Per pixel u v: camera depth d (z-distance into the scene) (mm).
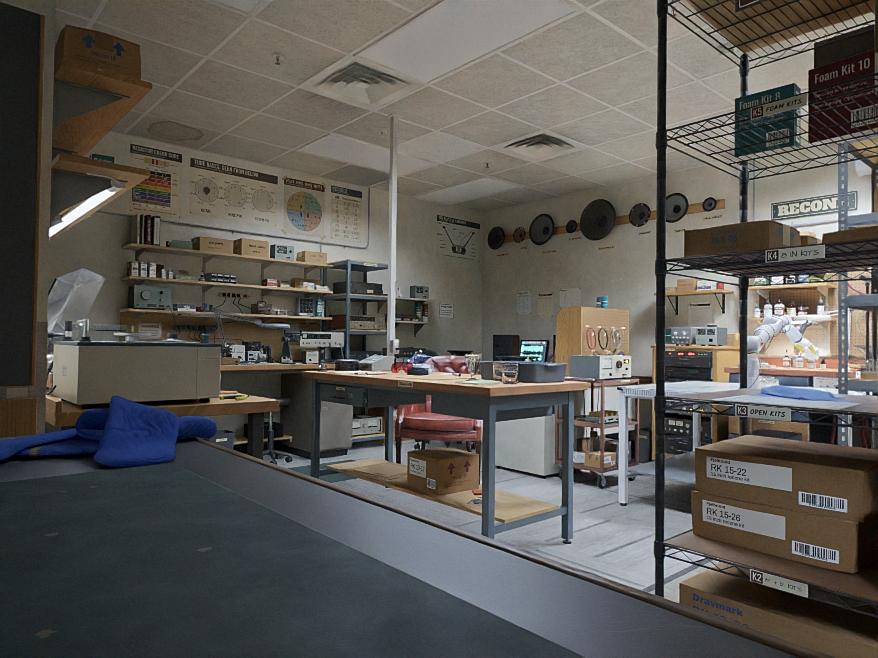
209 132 4940
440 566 321
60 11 3149
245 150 5393
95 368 1700
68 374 1763
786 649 238
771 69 3693
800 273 1925
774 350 5144
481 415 3102
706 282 5406
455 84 3963
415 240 7065
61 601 263
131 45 1796
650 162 5590
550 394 3139
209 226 5453
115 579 288
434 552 342
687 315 5748
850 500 1455
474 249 7701
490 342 7662
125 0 3036
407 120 4619
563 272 6840
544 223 6946
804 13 1783
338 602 265
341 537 366
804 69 3689
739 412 1516
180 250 5041
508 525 2921
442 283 7339
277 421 5899
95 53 1735
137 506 414
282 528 369
